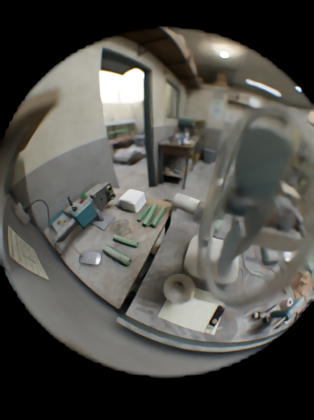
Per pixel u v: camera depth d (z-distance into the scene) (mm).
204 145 3182
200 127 2854
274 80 744
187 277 245
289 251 121
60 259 363
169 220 695
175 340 128
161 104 1375
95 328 98
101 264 360
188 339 143
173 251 366
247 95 2293
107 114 3246
